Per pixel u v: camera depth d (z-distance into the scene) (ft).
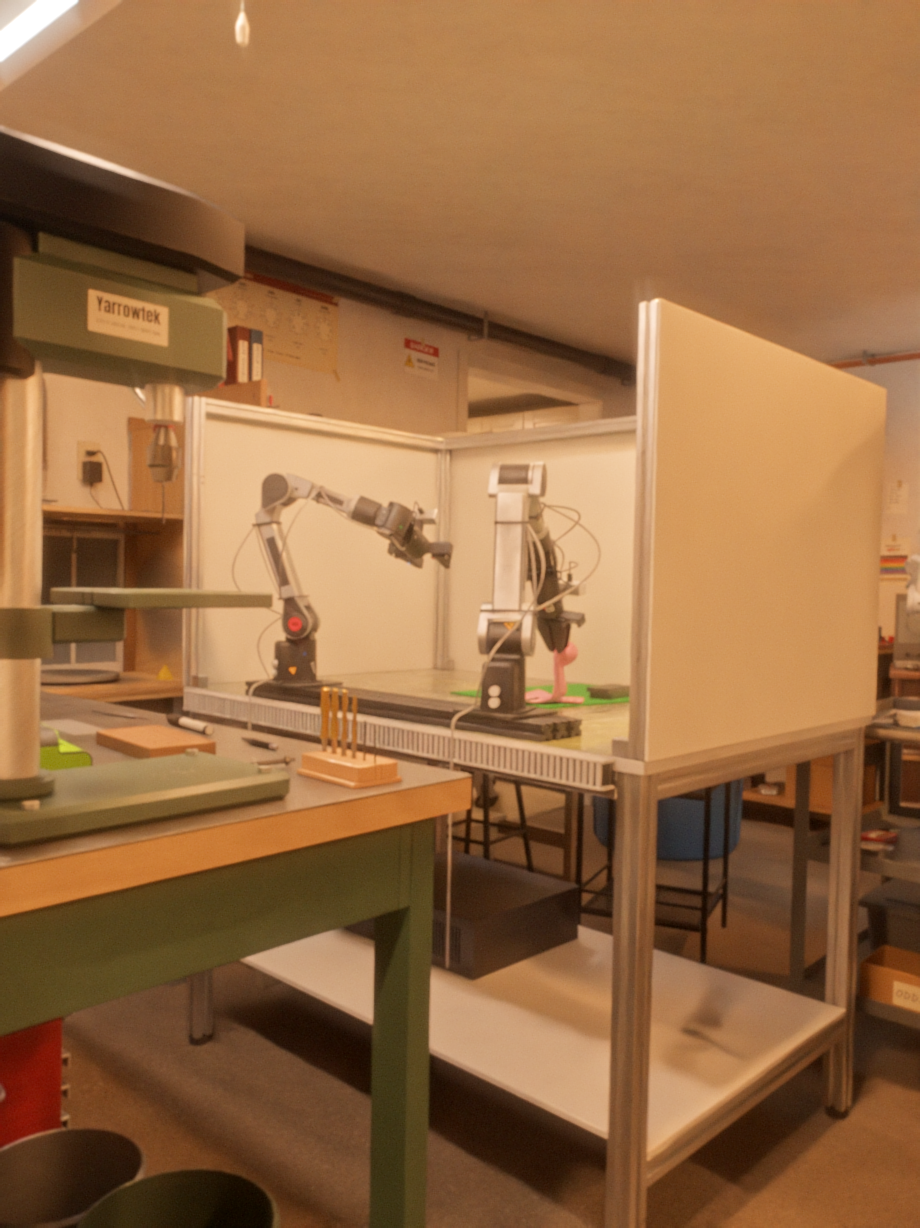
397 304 11.703
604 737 5.453
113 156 8.316
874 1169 6.167
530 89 7.036
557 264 10.884
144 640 9.273
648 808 4.865
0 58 4.890
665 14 6.076
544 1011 6.547
